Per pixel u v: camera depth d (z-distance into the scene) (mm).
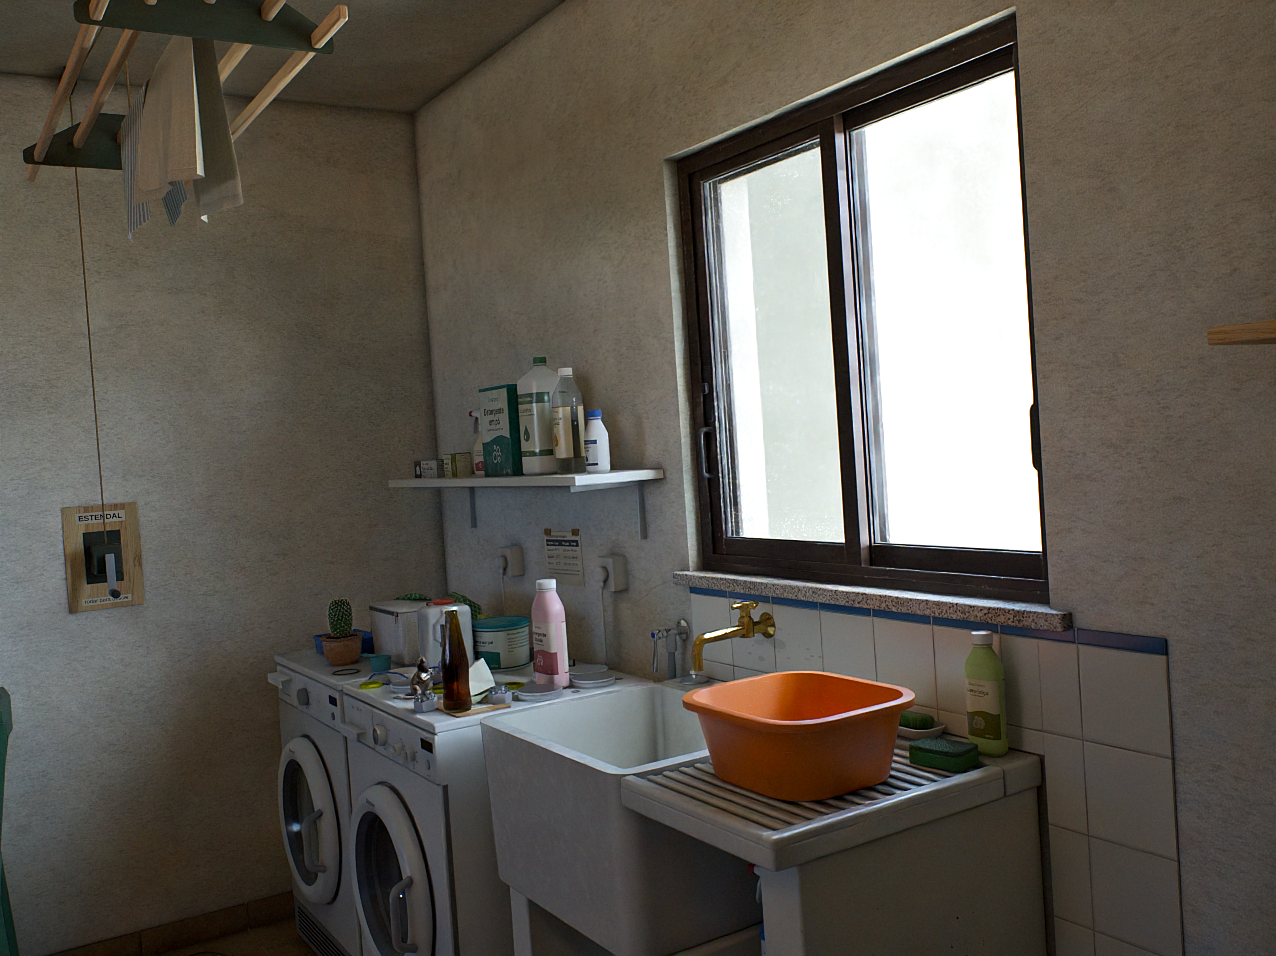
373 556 3773
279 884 3598
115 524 3355
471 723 2453
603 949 2452
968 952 1784
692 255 2648
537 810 2180
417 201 3869
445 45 3238
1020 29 1805
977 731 1892
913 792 1724
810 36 2209
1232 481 1569
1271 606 1536
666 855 1961
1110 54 1678
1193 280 1596
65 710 3284
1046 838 1875
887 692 1873
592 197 2928
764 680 2015
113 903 3344
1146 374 1666
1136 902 1738
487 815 2470
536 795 2177
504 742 2273
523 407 2923
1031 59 1792
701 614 2647
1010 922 1836
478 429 3607
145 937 3380
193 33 1841
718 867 2021
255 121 3588
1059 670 1825
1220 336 1370
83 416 3318
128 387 3383
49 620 3265
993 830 1818
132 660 3379
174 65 1986
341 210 3730
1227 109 1538
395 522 3814
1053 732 1843
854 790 1761
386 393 3803
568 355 3091
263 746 3577
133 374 3391
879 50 2060
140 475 3397
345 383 3730
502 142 3328
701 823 1708
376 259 3791
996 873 1820
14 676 3217
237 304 3552
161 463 3429
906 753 1948
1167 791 1681
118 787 3355
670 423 2705
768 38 2312
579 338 3035
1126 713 1729
